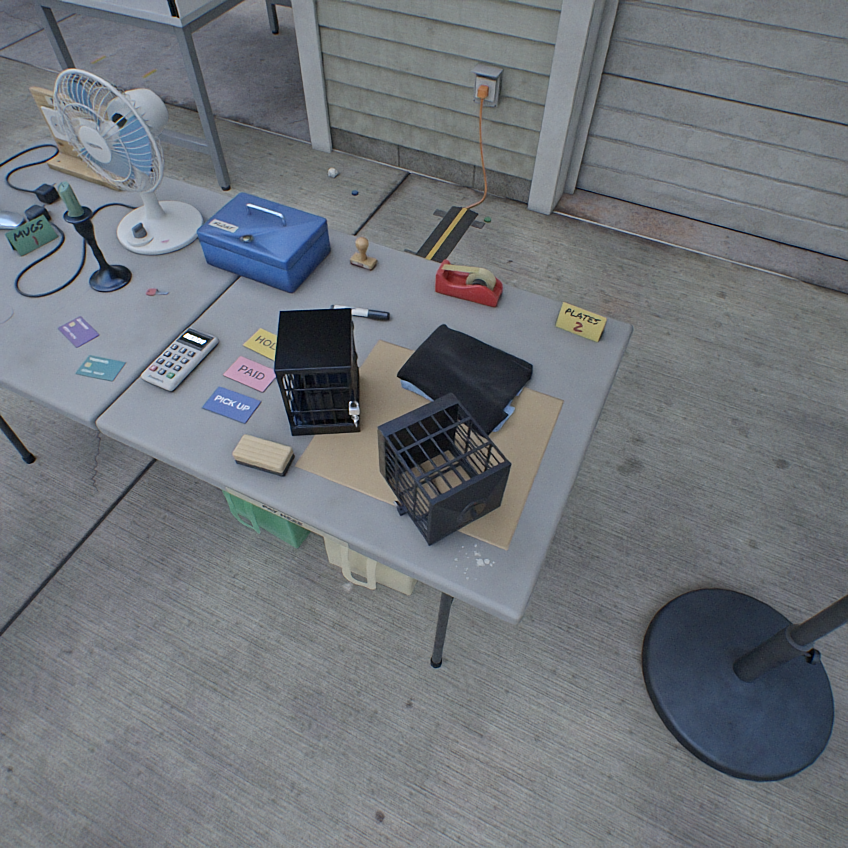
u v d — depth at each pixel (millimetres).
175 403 1221
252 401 1223
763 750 1472
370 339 1334
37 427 2087
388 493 1103
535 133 2629
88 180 1677
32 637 1667
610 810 1443
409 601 1740
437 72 2612
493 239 2736
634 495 1956
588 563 1815
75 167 1689
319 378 1244
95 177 1661
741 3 2177
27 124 3281
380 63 2693
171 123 3305
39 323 1350
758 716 1507
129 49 3840
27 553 1812
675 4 2263
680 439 2090
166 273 1456
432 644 1669
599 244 2724
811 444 2084
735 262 2665
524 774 1486
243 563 1802
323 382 1242
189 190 1661
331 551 1727
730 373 2274
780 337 2389
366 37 2646
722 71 2352
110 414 1203
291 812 1433
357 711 1565
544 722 1555
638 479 1992
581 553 1834
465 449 1113
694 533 1878
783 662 1389
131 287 1424
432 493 1104
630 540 1862
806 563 1824
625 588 1770
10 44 3864
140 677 1608
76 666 1623
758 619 1661
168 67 3699
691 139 2579
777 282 2585
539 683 1612
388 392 1244
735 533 1880
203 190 1661
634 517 1909
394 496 1100
